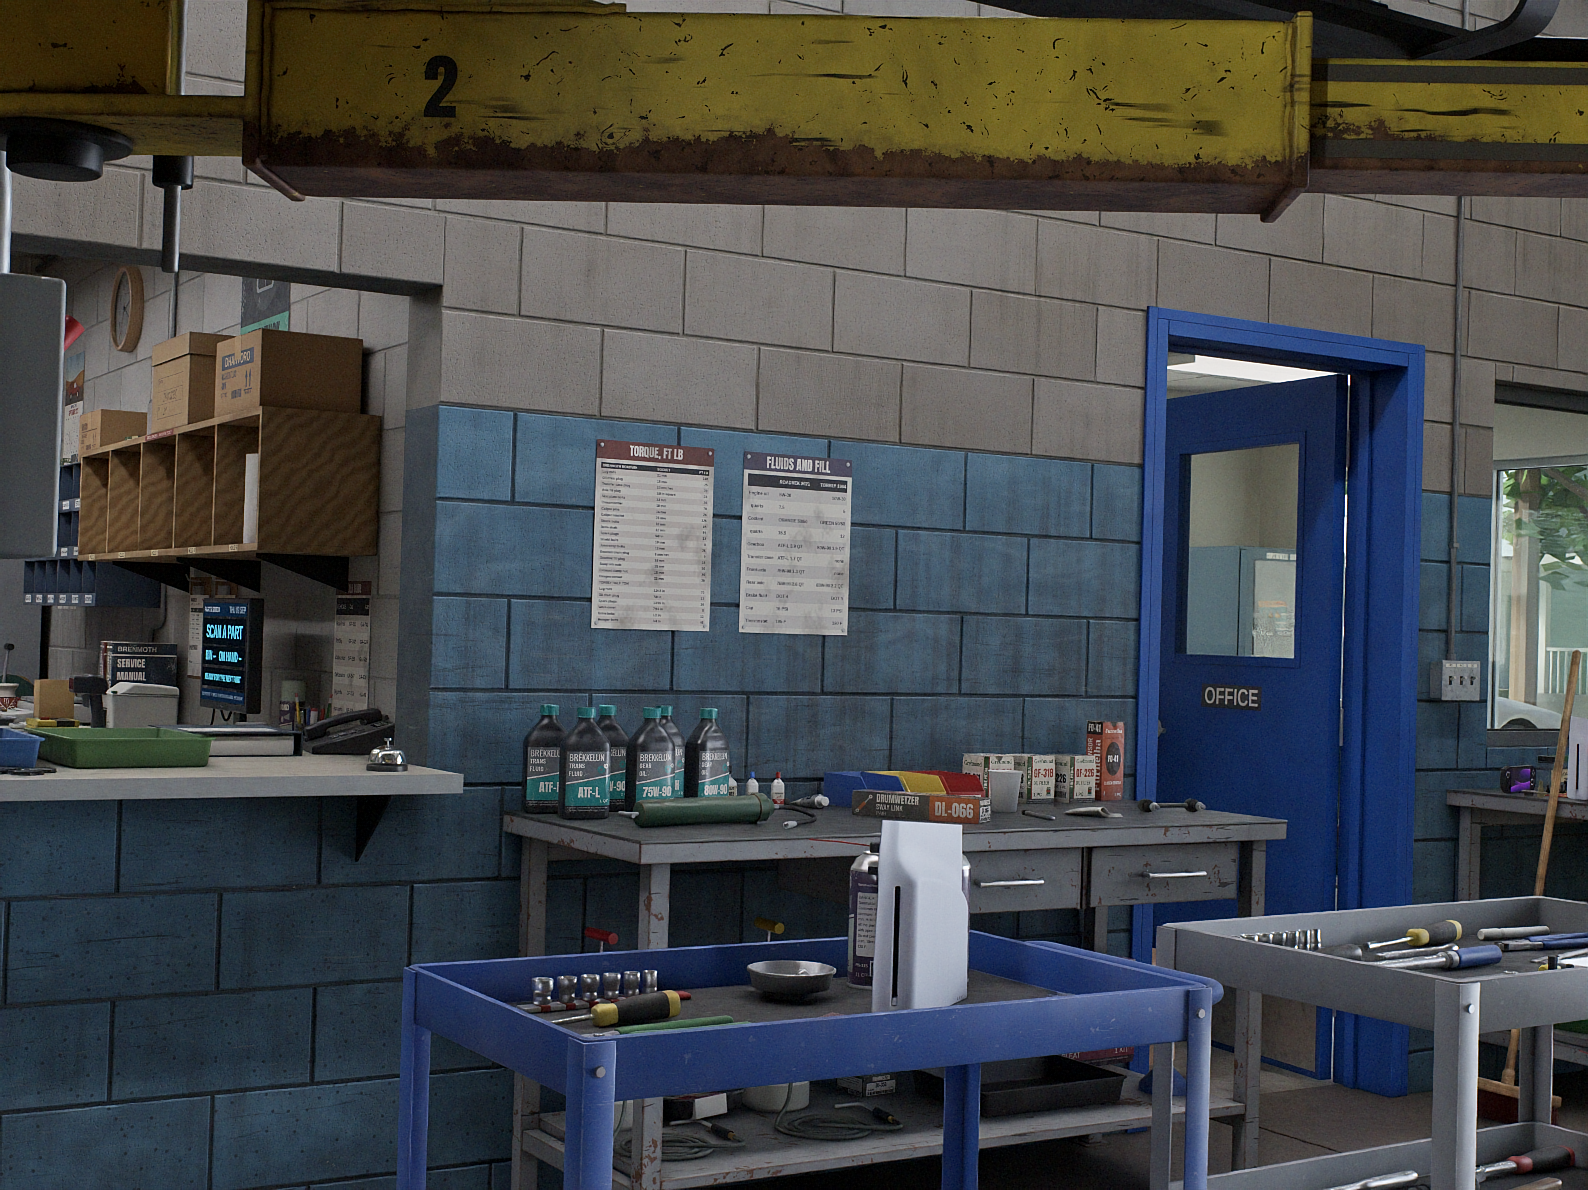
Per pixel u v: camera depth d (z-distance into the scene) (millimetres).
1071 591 5256
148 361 7001
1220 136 1418
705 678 4689
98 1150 3979
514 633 4440
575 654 4517
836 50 1433
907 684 4986
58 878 3940
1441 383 5986
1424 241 5948
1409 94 1425
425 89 1447
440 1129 4350
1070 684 5254
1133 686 5365
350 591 5201
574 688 4515
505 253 4429
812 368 4842
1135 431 5369
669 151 1437
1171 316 5418
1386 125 1425
